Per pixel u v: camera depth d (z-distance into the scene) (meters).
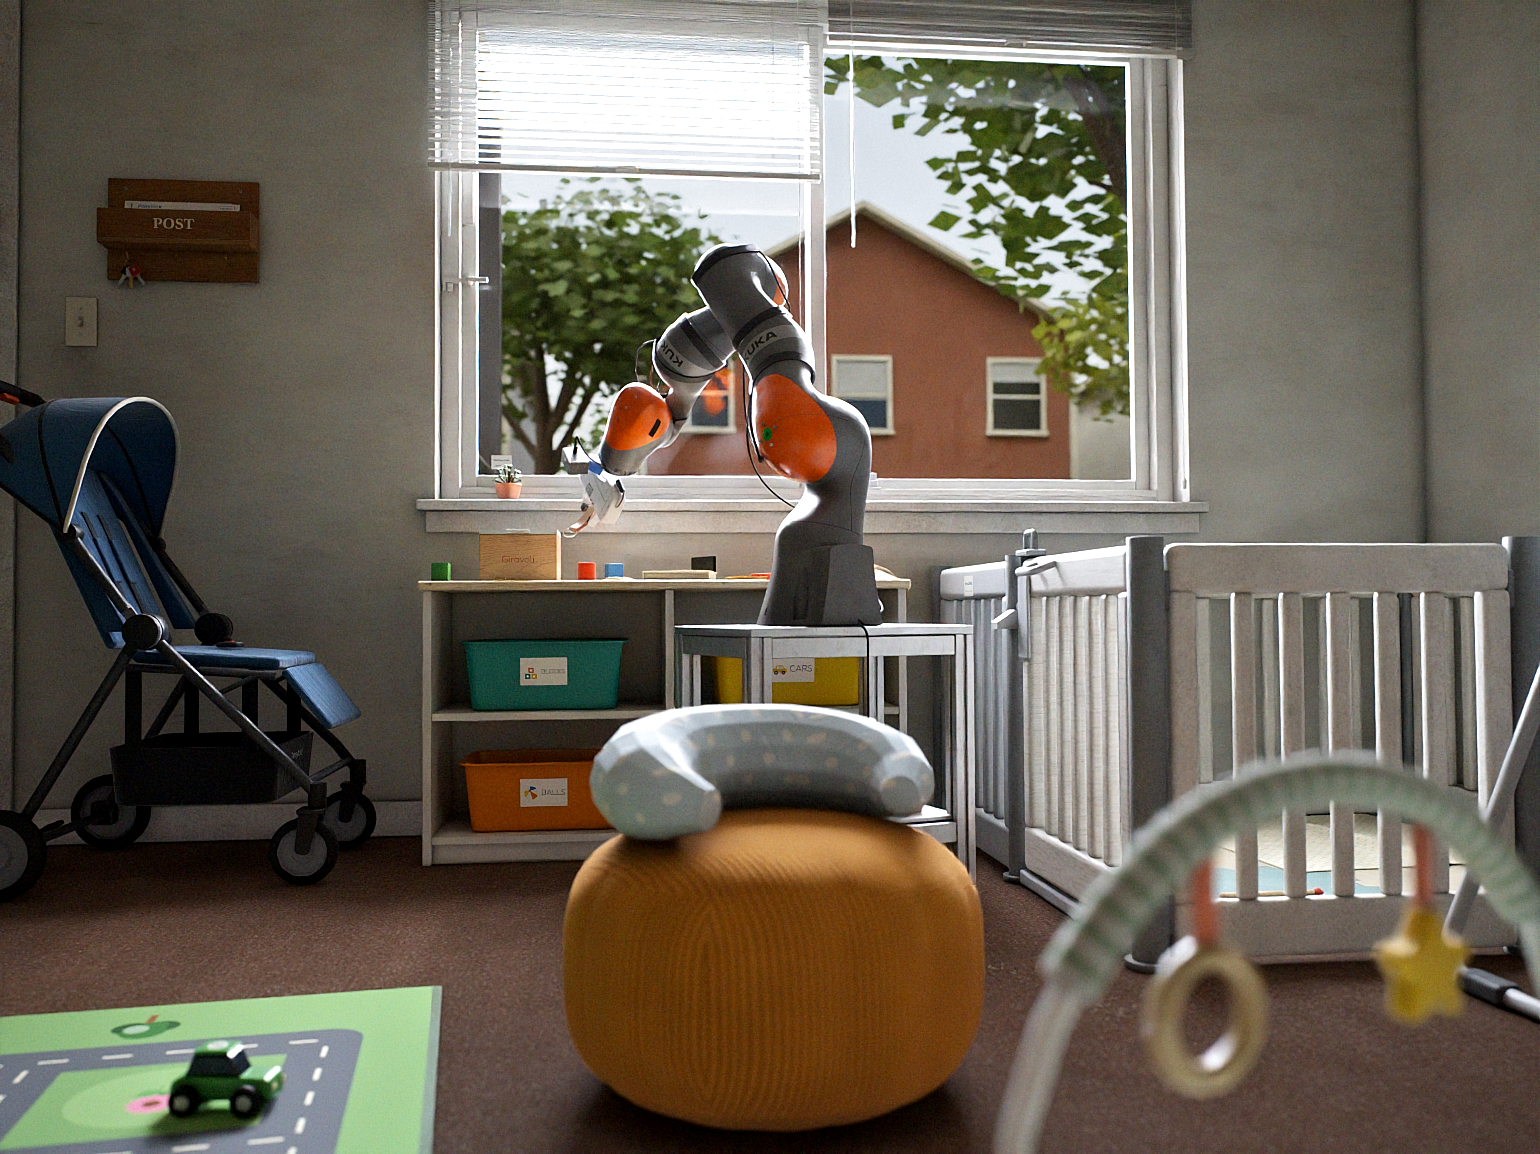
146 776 2.486
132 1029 1.609
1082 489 3.370
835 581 2.308
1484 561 1.935
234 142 3.014
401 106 3.060
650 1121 1.322
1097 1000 1.720
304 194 3.029
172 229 2.920
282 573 2.999
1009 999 1.727
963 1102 1.367
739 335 2.519
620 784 1.322
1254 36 3.310
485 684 2.714
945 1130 1.294
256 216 3.003
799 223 3.098
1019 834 2.460
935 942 1.266
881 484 3.309
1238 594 1.899
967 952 1.306
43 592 2.938
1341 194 3.325
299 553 3.004
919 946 1.246
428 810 2.656
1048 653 2.306
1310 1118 1.319
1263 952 1.880
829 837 1.331
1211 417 3.267
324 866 2.477
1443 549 1.930
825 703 2.800
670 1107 1.240
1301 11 3.327
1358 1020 1.630
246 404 3.000
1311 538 3.288
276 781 2.538
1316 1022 1.623
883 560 3.160
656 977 1.223
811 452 2.348
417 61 3.067
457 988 1.793
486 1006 1.710
